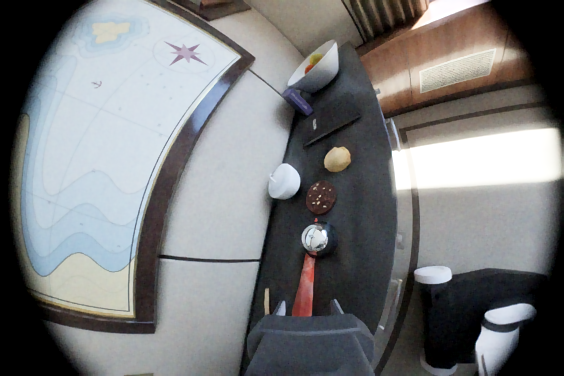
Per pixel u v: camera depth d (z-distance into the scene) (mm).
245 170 359
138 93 137
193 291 220
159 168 186
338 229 219
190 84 220
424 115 597
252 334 66
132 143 146
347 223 209
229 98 319
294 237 302
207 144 281
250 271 342
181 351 141
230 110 324
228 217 315
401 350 275
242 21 319
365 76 260
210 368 167
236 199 335
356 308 136
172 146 199
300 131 451
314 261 224
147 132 167
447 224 397
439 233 421
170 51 161
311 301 184
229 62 290
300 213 314
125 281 111
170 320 159
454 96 372
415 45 272
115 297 86
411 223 573
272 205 432
